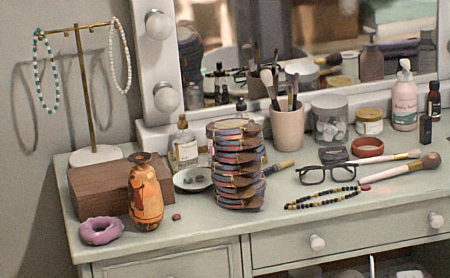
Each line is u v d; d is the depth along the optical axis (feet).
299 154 7.661
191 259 6.870
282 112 7.544
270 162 7.576
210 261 6.912
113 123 8.040
